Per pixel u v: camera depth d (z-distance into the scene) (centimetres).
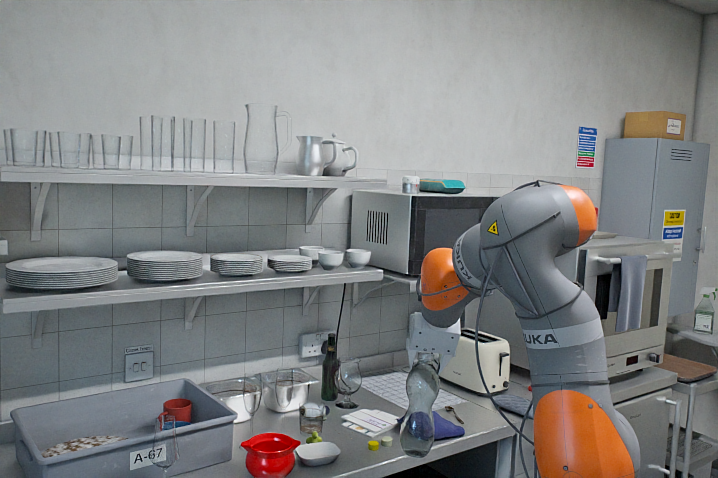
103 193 188.1
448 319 152.0
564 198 110.5
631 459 105.6
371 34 238.8
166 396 195.6
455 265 132.9
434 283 144.8
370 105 242.1
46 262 174.4
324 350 236.3
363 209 232.2
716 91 374.1
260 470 160.0
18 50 171.5
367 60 239.0
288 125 222.3
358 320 249.9
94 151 185.6
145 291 168.3
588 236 113.6
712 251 378.3
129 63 188.6
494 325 264.4
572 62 310.9
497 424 206.4
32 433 173.0
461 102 270.0
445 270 143.0
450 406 220.4
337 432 194.8
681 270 335.9
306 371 236.3
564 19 303.7
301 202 228.6
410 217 211.6
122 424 188.0
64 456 145.0
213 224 209.6
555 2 298.5
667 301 264.7
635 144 320.5
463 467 230.2
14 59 171.2
